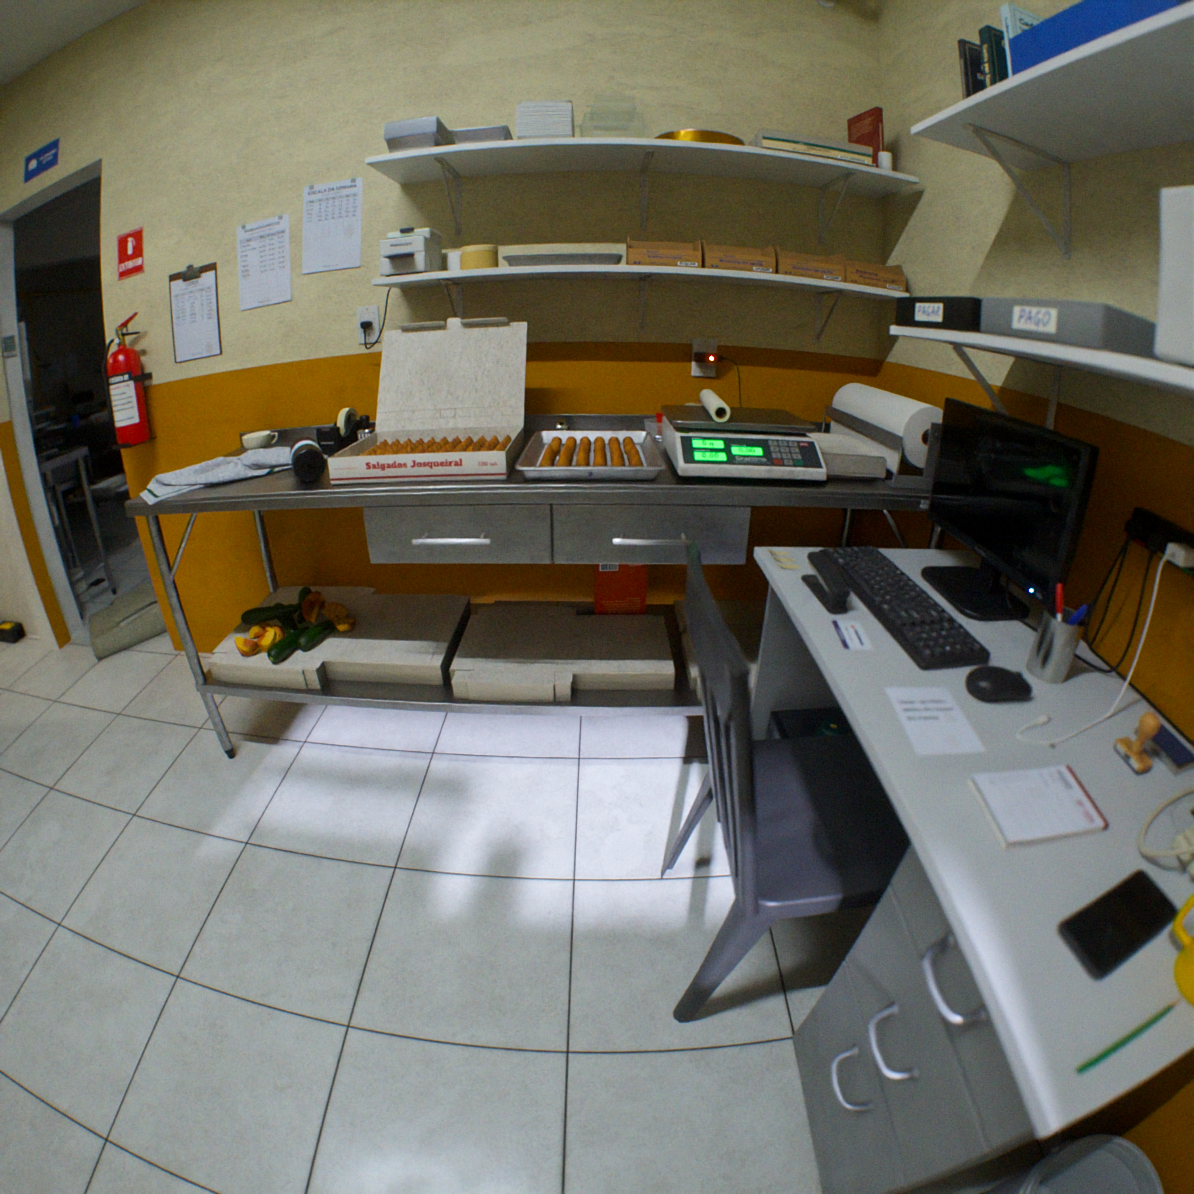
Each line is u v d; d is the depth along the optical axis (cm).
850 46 120.8
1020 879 40.8
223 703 181.9
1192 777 46.0
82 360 519.9
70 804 123.2
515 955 106.7
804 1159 61.3
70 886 97.3
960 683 71.6
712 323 162.3
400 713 184.9
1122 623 71.7
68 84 106.5
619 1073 81.6
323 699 143.5
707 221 149.3
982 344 67.9
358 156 138.2
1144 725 49.1
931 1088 38.6
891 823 87.8
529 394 171.5
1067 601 86.7
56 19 80.1
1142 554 67.1
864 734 64.2
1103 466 75.7
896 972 53.2
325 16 114.5
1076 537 69.0
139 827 123.0
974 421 93.1
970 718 64.3
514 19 120.5
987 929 36.8
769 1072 79.4
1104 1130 40.5
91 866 105.6
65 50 98.4
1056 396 86.3
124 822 123.2
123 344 149.9
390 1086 75.1
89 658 199.1
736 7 117.6
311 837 132.4
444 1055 83.1
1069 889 38.1
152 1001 77.8
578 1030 90.4
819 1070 66.6
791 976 99.4
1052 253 79.3
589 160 132.4
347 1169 57.2
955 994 40.8
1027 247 86.3
